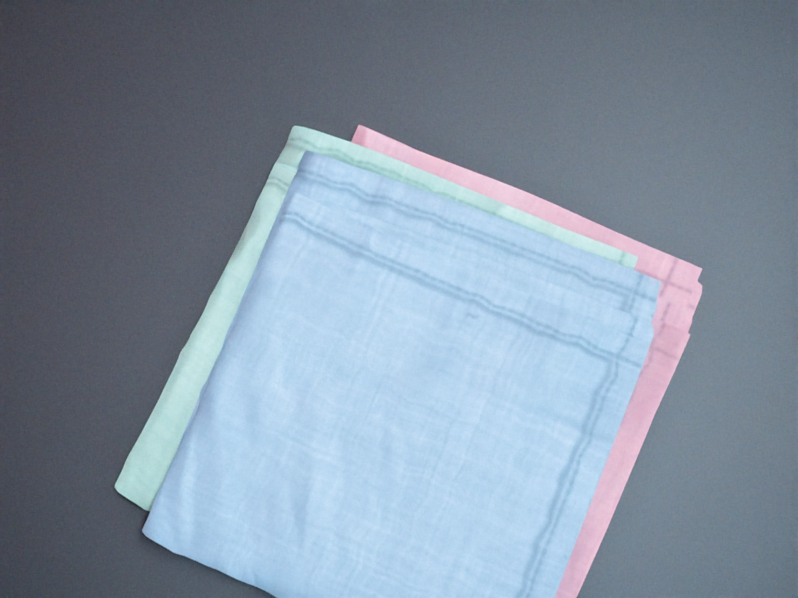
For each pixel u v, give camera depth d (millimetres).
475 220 376
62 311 382
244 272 376
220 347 372
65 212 388
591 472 360
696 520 368
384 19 399
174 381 372
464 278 370
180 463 360
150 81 396
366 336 366
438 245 373
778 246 384
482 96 394
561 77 395
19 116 394
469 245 374
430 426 361
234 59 397
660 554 366
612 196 387
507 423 361
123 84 396
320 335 366
